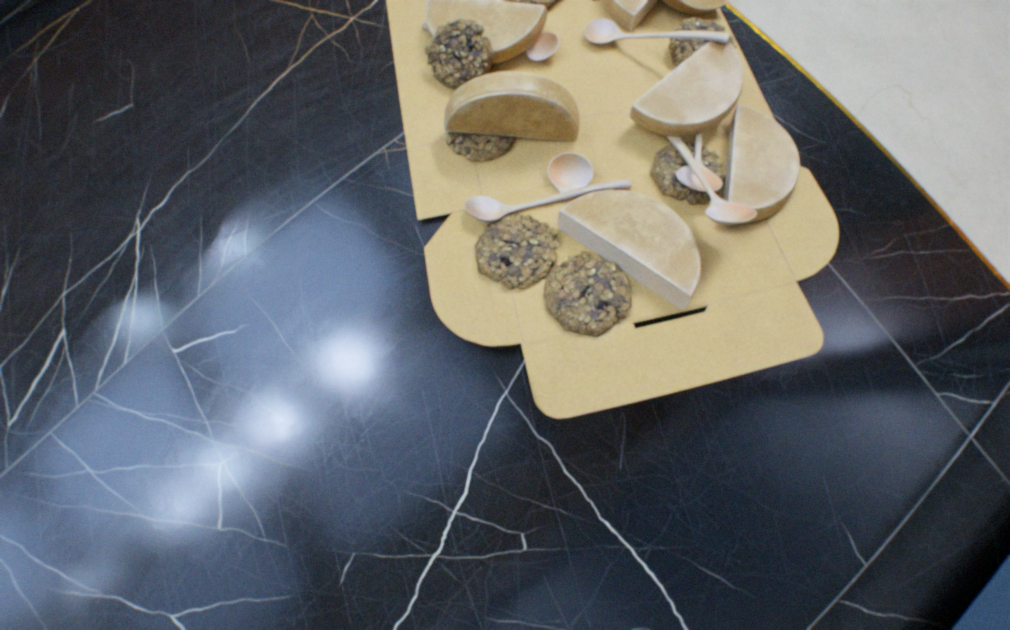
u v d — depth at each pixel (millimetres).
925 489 404
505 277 415
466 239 446
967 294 447
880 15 532
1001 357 432
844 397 426
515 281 415
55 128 508
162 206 479
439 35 467
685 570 395
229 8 542
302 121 498
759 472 413
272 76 513
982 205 471
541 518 408
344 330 446
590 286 405
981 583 383
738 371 373
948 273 453
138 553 398
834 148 486
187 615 386
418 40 515
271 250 465
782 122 493
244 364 440
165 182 485
